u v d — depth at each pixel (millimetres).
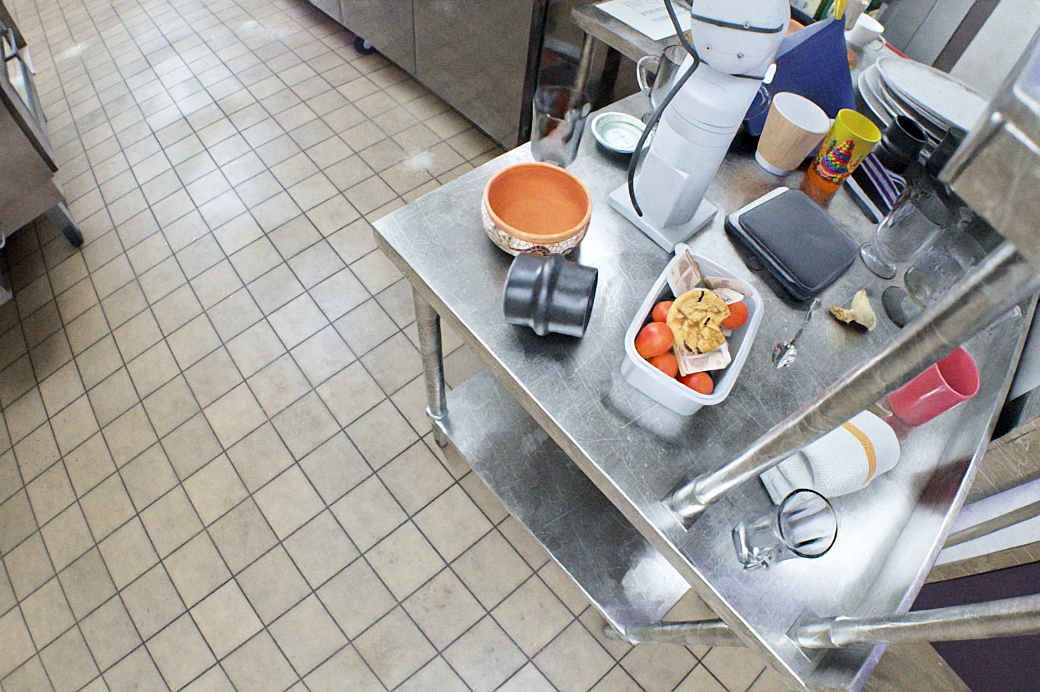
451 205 698
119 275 1591
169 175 1828
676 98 550
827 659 452
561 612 1252
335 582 1233
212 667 1090
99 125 1962
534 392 580
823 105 875
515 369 591
